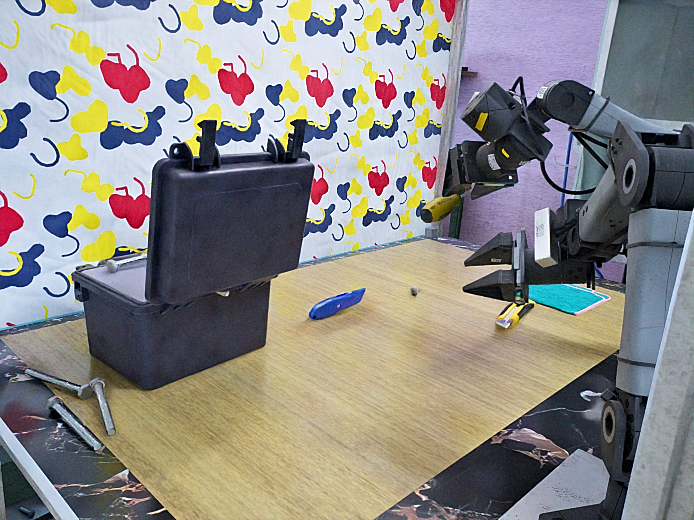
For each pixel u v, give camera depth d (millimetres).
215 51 1201
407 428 823
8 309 1044
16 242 1025
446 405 888
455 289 1397
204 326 919
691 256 174
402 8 1553
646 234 613
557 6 2382
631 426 601
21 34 956
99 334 929
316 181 1487
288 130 1383
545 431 840
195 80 1185
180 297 793
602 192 757
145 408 831
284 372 955
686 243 175
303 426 811
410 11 1578
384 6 1505
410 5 1572
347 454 757
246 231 835
